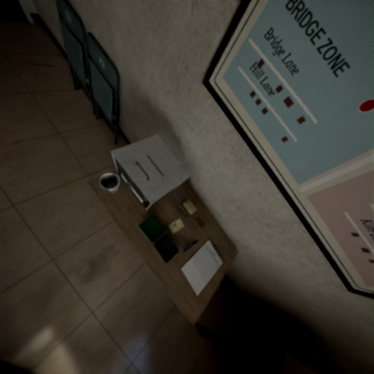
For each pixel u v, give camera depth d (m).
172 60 0.535
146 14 0.505
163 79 0.627
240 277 1.265
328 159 0.344
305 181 0.412
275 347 0.985
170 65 0.555
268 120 0.398
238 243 0.944
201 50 0.434
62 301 0.943
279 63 0.315
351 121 0.282
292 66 0.302
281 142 0.404
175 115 0.703
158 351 1.102
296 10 0.255
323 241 0.471
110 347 0.979
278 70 0.323
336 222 0.408
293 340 0.846
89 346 0.931
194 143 0.713
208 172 0.759
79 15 0.858
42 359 0.815
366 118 0.265
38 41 1.479
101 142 1.453
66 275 0.997
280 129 0.387
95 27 0.800
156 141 0.623
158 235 0.737
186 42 0.455
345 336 0.651
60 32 1.278
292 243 0.589
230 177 0.653
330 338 0.750
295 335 0.814
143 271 1.246
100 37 0.819
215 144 0.610
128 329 1.061
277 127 0.390
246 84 0.389
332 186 0.368
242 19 0.319
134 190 0.638
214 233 0.931
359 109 0.265
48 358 0.828
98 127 1.491
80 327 0.942
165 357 1.109
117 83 0.920
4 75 1.216
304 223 0.482
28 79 1.305
